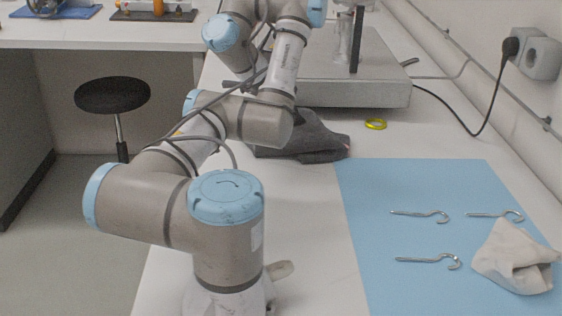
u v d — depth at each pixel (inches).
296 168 38.16
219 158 39.07
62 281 73.97
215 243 20.97
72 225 85.40
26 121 90.49
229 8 31.66
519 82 41.40
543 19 37.96
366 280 27.91
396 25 74.99
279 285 27.38
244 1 31.84
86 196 22.45
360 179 37.06
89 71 96.46
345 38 46.75
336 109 47.85
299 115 42.33
